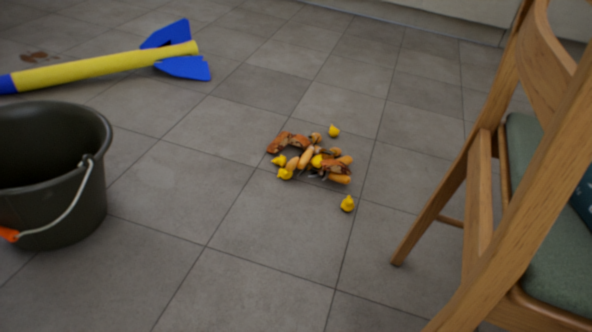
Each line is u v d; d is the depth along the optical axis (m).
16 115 0.875
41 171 0.964
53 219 0.795
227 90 1.515
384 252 0.997
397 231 1.061
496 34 2.322
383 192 1.178
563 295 0.380
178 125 1.293
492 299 0.416
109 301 0.796
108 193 1.020
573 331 0.406
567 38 2.176
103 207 0.923
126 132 1.226
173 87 1.475
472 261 0.467
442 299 0.912
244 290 0.858
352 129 1.425
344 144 1.344
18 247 0.852
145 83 1.469
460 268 0.992
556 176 0.310
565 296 0.379
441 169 1.311
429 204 0.821
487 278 0.400
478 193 0.545
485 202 0.526
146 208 0.999
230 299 0.837
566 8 2.091
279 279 0.892
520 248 0.364
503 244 0.368
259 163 1.201
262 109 1.444
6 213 0.746
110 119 1.267
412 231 0.881
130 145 1.181
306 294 0.872
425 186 1.229
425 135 1.464
